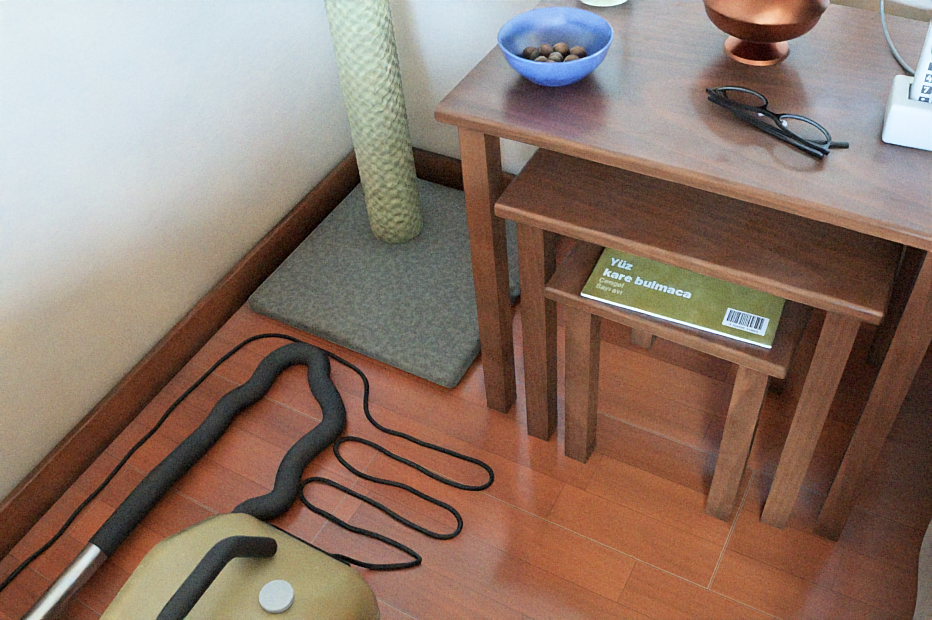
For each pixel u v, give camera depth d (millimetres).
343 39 1216
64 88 1031
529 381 1132
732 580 1045
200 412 1303
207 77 1239
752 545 1075
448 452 1209
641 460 1179
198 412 1303
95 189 1122
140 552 1141
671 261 845
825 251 823
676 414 1227
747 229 854
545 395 1136
